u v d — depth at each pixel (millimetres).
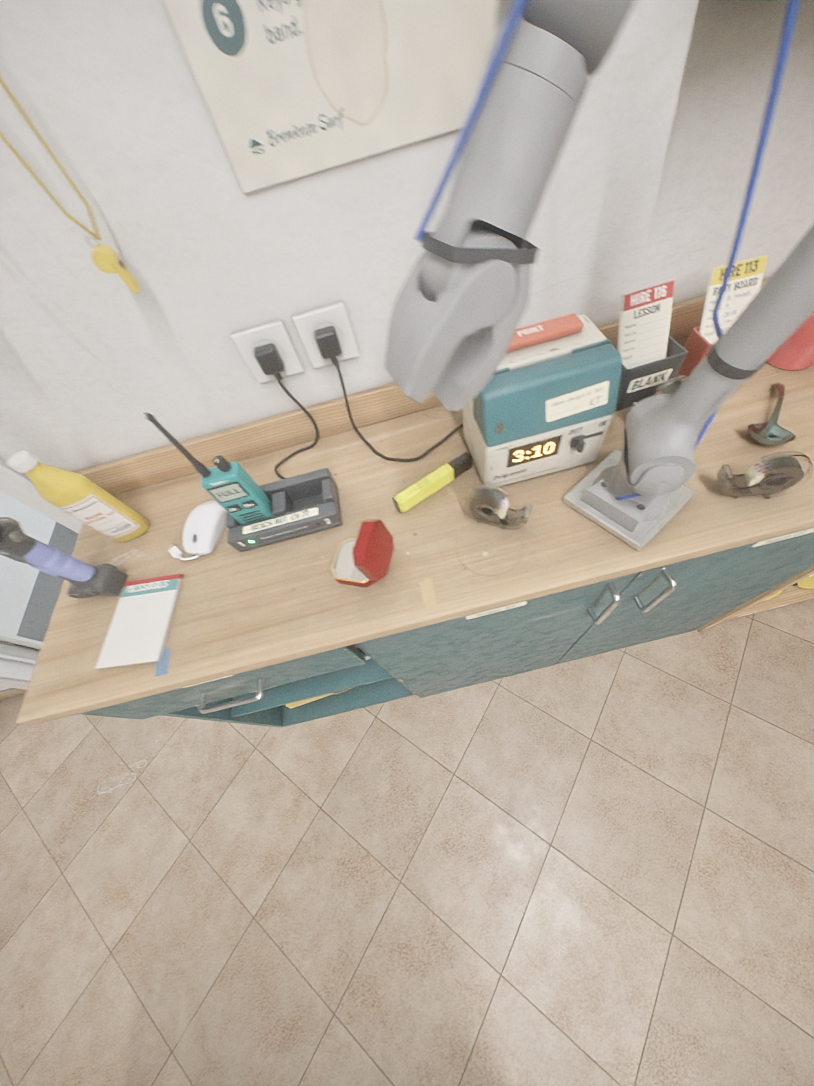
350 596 548
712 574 655
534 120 212
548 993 917
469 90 392
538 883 1020
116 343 531
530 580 515
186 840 1209
